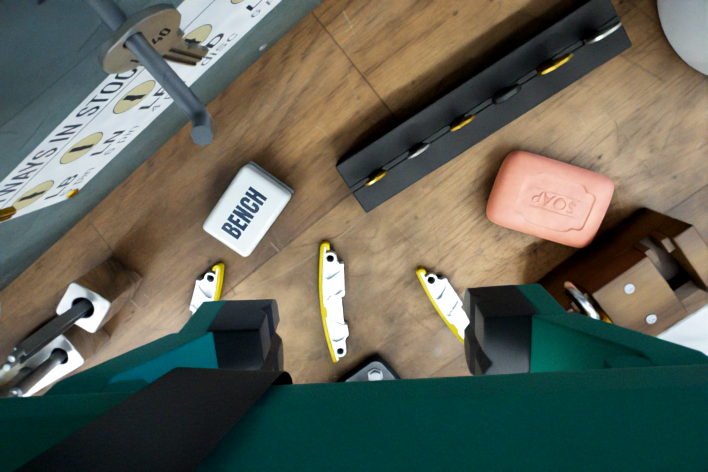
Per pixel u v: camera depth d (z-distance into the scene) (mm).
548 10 376
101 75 203
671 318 374
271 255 432
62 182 286
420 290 439
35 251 401
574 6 368
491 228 423
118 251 433
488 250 428
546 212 391
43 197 285
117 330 454
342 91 395
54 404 51
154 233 428
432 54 386
